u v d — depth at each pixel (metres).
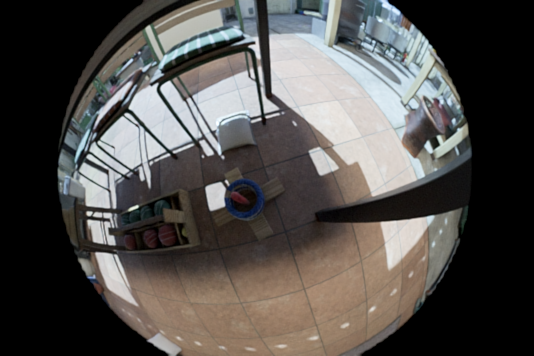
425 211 0.081
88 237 0.506
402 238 0.464
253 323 0.395
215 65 1.039
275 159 0.673
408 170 0.593
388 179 0.591
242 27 0.487
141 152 0.768
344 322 0.333
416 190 0.098
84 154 0.298
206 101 0.852
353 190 0.595
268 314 0.417
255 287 0.479
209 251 0.546
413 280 0.310
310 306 0.419
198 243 0.531
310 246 0.531
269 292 0.466
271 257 0.527
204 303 0.442
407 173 0.586
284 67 0.938
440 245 0.313
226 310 0.429
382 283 0.391
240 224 0.584
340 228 0.543
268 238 0.557
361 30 0.984
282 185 0.630
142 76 0.387
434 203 0.066
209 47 0.320
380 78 0.917
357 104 0.774
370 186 0.591
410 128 0.572
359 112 0.749
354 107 0.765
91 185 0.743
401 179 0.580
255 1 0.247
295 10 2.191
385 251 0.463
